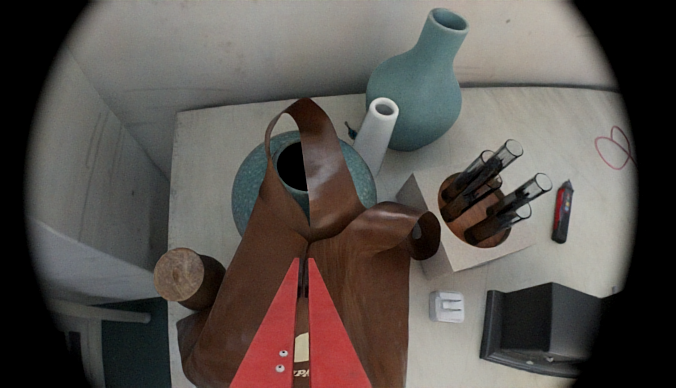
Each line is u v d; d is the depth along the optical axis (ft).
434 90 1.290
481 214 1.285
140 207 1.963
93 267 1.595
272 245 0.581
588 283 1.419
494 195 1.341
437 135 1.448
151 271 1.978
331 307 0.359
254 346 0.274
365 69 1.903
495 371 1.182
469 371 1.177
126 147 1.856
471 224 1.256
